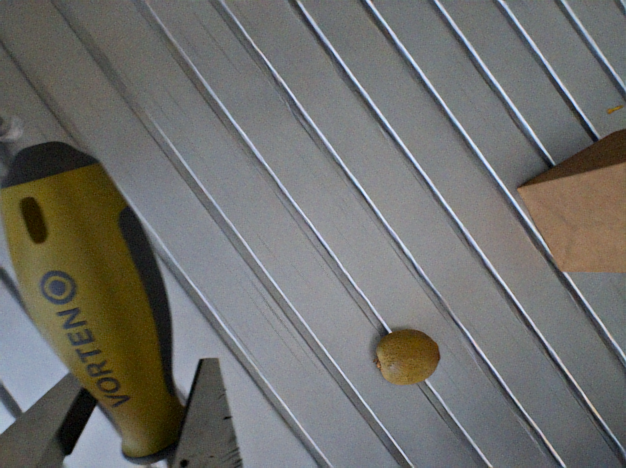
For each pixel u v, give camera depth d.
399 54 0.450
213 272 0.405
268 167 0.416
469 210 0.438
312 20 0.429
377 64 0.434
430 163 0.435
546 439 0.435
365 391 0.416
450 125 0.453
